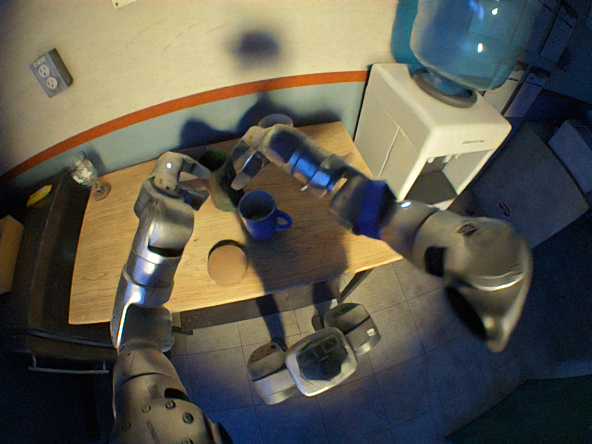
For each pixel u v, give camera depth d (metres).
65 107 0.445
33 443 0.340
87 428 0.709
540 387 0.699
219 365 1.038
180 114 0.611
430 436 0.814
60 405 0.629
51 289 0.449
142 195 0.245
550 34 0.467
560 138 0.774
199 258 0.526
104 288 0.482
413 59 0.608
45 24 0.249
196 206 0.363
